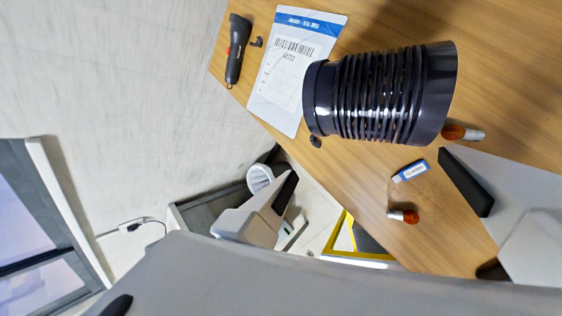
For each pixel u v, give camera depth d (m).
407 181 0.209
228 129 0.682
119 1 0.238
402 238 0.222
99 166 0.382
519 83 0.140
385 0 0.188
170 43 0.332
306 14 0.240
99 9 0.227
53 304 0.676
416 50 0.110
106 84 0.295
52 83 0.238
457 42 0.160
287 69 0.267
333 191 0.270
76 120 0.293
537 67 0.131
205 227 0.749
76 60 0.244
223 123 0.635
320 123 0.169
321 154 0.271
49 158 0.294
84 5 0.214
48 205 0.372
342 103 0.137
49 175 0.299
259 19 0.296
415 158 0.200
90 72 0.266
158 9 0.280
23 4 0.175
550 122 0.132
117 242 0.607
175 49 0.347
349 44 0.220
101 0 0.223
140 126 0.400
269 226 0.057
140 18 0.270
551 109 0.131
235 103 0.610
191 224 0.719
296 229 1.308
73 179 0.352
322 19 0.228
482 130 0.161
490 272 0.165
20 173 0.311
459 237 0.185
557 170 0.134
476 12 0.147
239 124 0.715
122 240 0.622
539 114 0.135
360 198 0.247
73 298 0.713
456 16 0.156
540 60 0.129
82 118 0.298
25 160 0.290
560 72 0.124
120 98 0.328
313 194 1.162
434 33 0.169
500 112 0.151
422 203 0.203
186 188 0.730
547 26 0.123
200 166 0.704
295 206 1.272
